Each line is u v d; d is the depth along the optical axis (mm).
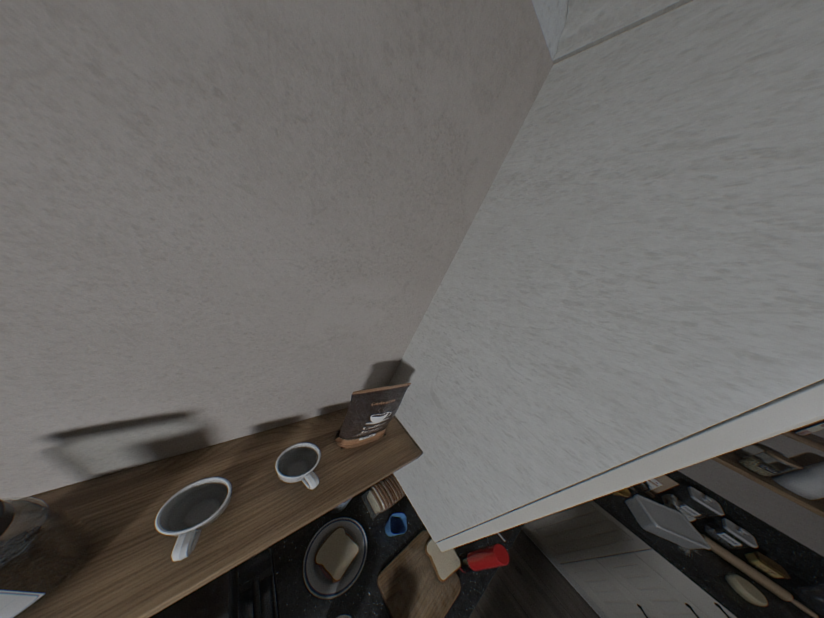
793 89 125
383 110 171
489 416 302
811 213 124
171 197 145
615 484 201
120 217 139
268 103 139
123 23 101
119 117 116
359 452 390
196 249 169
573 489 229
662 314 170
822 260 122
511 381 273
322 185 184
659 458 178
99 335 174
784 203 130
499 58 188
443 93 184
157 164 133
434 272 333
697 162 153
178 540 207
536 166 234
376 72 155
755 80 134
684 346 163
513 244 259
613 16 175
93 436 228
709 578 878
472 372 320
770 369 137
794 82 125
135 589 198
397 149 195
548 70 217
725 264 147
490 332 292
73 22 96
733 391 148
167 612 372
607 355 198
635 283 181
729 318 147
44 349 163
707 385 156
